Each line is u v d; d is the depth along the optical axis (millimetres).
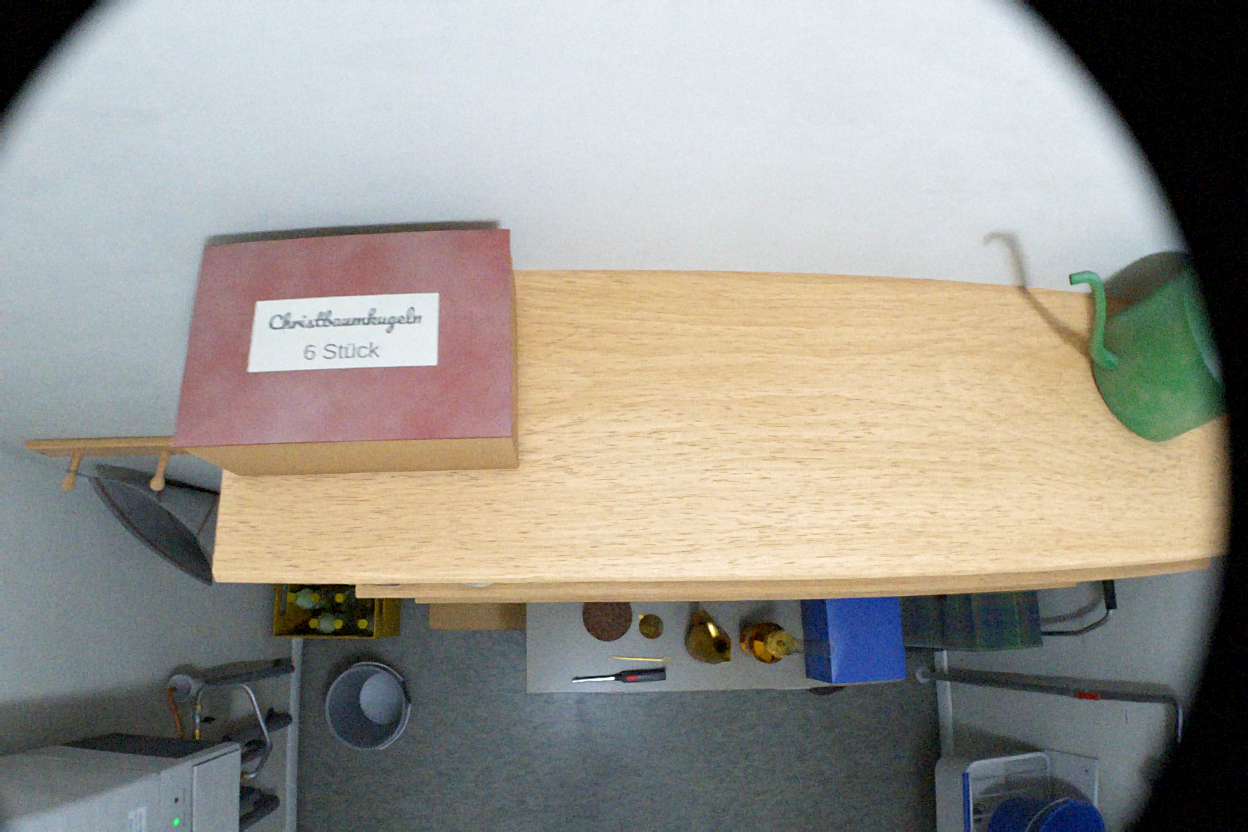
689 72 286
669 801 2107
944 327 459
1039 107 283
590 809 2099
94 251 411
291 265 372
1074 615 1552
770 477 429
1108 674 1407
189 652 1505
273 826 1916
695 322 457
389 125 318
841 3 240
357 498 422
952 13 235
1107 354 413
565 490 425
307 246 375
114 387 675
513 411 382
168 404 739
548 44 270
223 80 277
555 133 328
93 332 537
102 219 376
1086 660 1494
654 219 405
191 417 347
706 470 430
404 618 2249
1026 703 1727
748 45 268
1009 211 377
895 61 269
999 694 1859
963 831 1552
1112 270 432
